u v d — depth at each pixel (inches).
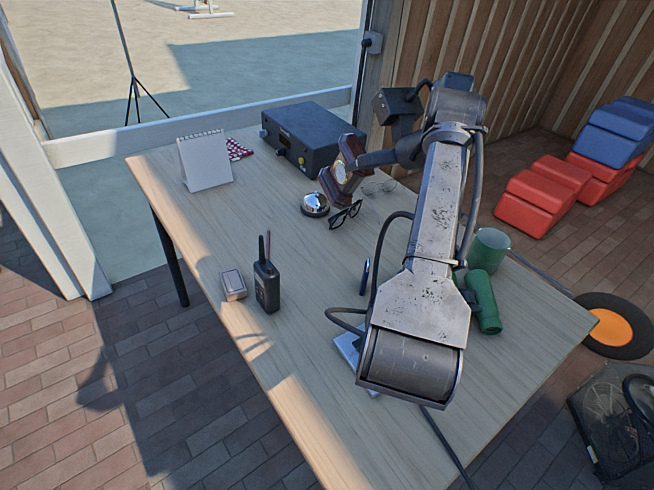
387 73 68.52
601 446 49.89
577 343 29.53
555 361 28.04
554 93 129.83
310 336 27.98
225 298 30.05
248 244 35.11
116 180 90.42
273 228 37.18
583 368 60.85
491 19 84.73
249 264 33.15
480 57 91.27
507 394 25.71
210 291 30.47
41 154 45.77
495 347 28.56
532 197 81.67
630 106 93.33
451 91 15.28
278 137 47.21
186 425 49.32
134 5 238.18
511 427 52.58
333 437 22.67
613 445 47.99
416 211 13.71
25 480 43.35
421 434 23.22
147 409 50.47
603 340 61.32
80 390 51.67
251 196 41.03
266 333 27.87
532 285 34.00
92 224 77.73
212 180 41.38
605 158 90.84
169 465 45.67
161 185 41.24
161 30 197.74
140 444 47.17
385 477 21.26
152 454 46.43
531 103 124.45
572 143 128.99
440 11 73.85
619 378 46.84
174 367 55.33
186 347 57.97
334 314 29.72
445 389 11.54
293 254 34.57
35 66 143.45
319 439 22.52
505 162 114.10
